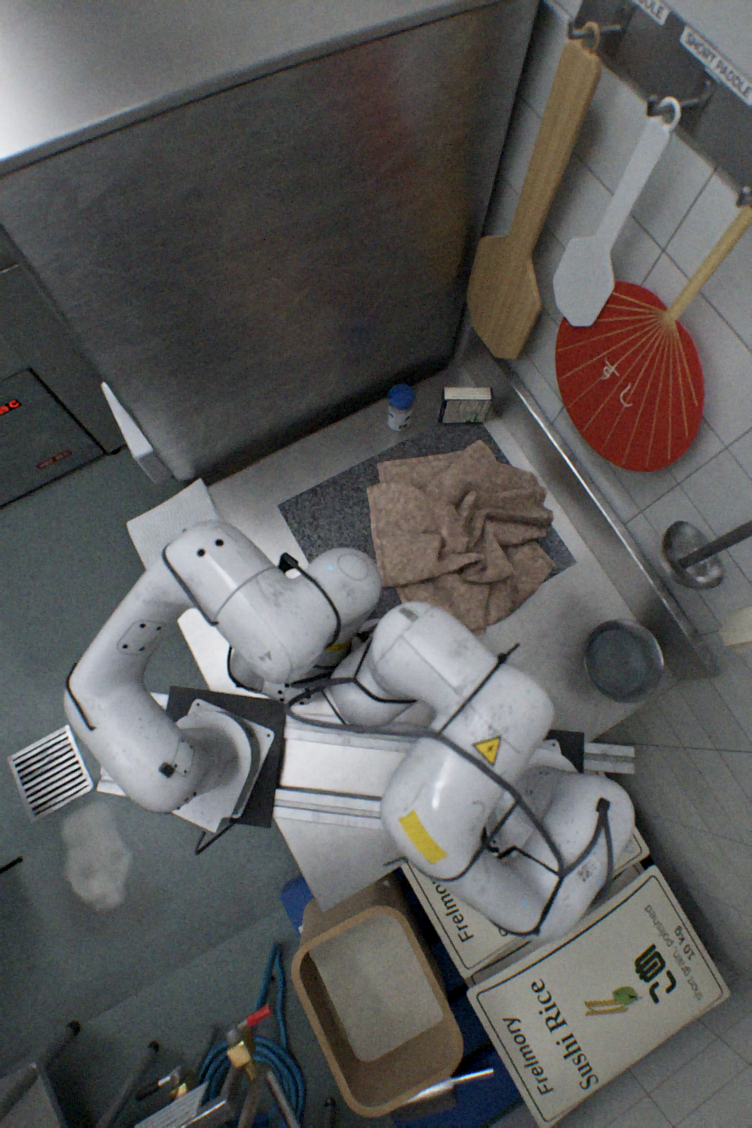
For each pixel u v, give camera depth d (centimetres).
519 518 89.1
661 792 115.3
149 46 41.7
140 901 141.1
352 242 64.4
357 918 104.9
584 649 82.6
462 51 49.2
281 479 94.4
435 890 117.5
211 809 68.5
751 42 37.9
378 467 94.8
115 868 143.1
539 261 71.6
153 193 46.8
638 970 110.3
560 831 50.9
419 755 42.0
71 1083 128.5
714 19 39.2
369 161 55.3
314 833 79.1
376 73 47.2
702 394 54.1
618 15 44.7
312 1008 100.2
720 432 58.8
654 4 41.8
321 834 79.1
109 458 176.3
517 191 68.4
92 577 165.3
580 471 85.3
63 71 40.7
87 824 146.0
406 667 43.0
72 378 139.7
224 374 73.8
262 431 91.6
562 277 63.1
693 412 56.3
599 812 49.2
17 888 140.8
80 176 42.3
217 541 48.2
